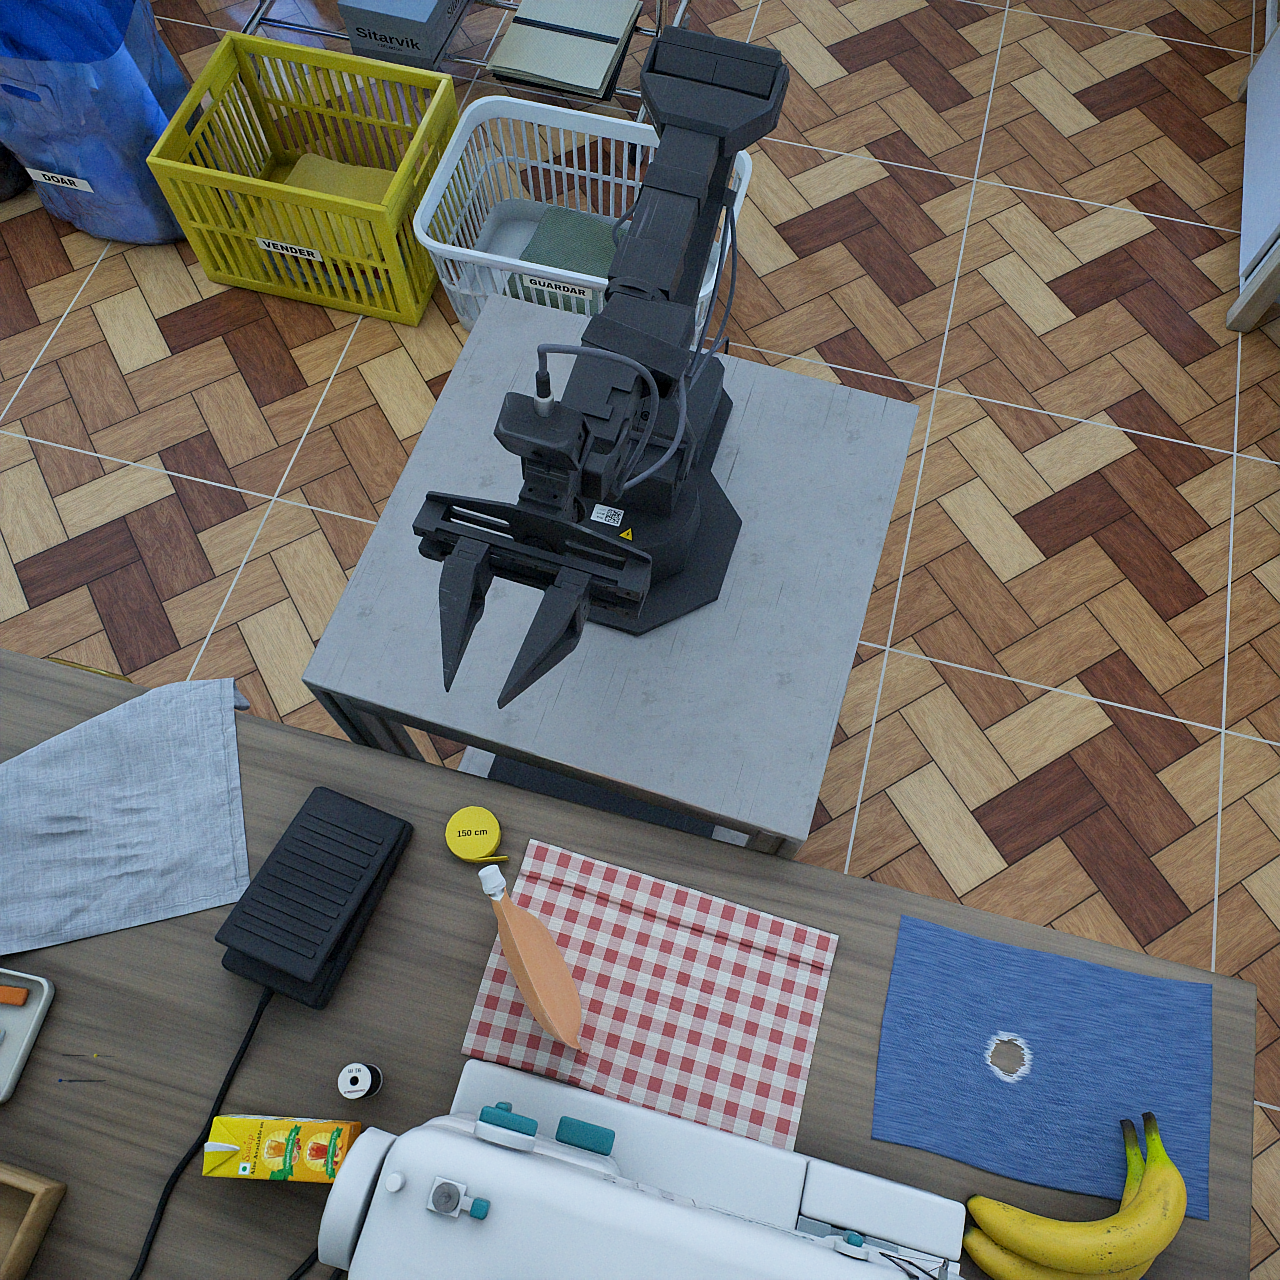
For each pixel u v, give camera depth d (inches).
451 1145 22.49
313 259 77.33
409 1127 32.45
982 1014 33.90
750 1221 22.81
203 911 35.04
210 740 37.40
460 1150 22.42
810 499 39.99
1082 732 68.95
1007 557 74.21
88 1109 32.57
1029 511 75.76
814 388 42.10
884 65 94.58
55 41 80.49
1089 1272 29.24
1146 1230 29.27
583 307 77.53
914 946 34.75
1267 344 82.12
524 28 88.27
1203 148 90.72
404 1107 32.67
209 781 36.80
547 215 81.00
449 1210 21.52
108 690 38.20
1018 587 73.25
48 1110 32.55
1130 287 84.34
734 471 40.47
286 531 74.54
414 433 78.02
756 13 97.26
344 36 89.80
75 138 75.04
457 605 24.00
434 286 83.04
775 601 38.22
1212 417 79.26
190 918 34.95
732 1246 21.58
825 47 95.48
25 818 35.66
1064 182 88.94
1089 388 80.25
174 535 74.32
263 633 71.30
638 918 35.05
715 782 35.43
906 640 71.53
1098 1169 32.09
